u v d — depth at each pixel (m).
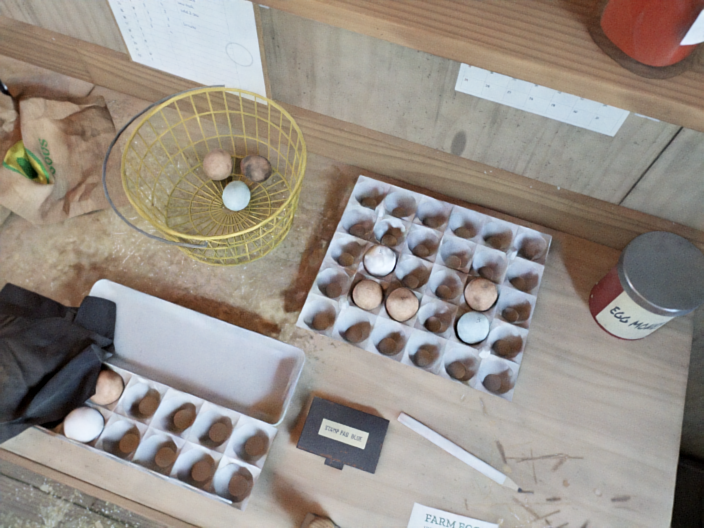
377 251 0.813
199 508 0.722
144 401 0.773
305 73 0.815
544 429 0.778
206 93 0.837
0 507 1.517
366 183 0.899
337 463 0.736
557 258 0.886
